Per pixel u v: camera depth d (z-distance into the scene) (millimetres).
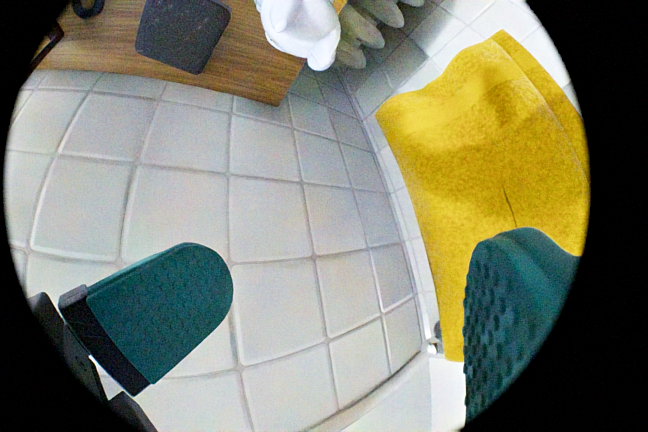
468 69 178
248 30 181
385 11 265
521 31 142
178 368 114
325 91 457
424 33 315
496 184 167
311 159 313
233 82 243
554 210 97
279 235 226
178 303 55
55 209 108
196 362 124
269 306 182
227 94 286
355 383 176
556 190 95
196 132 229
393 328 243
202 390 112
